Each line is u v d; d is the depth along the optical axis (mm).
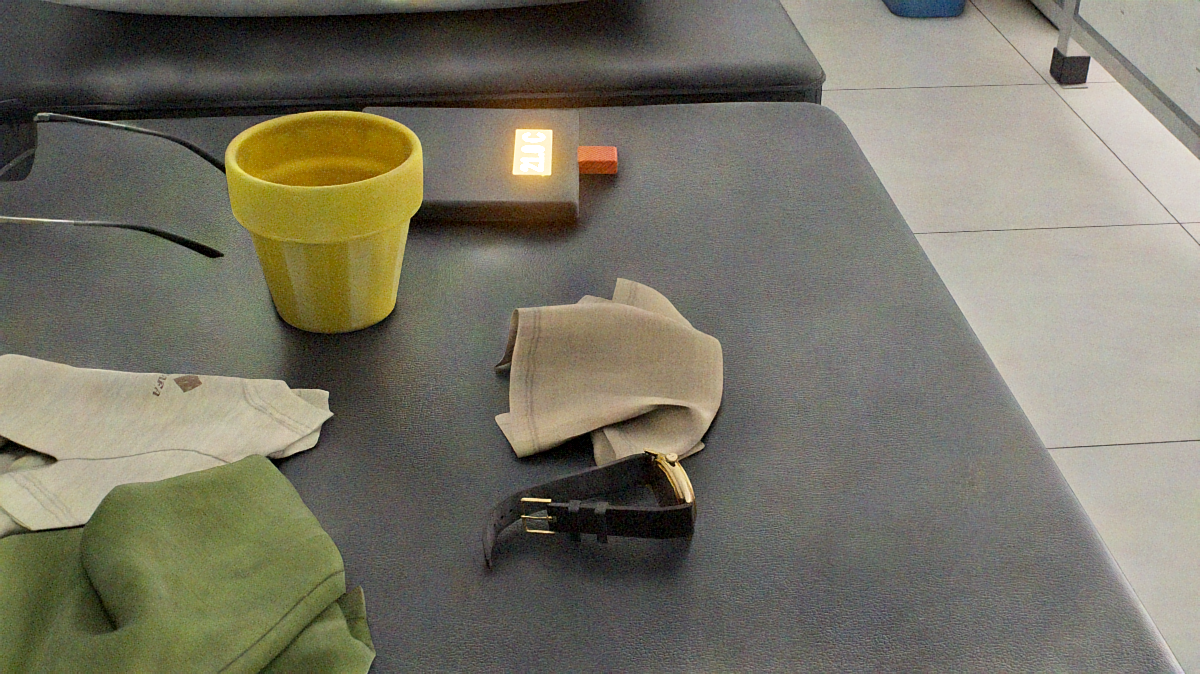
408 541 715
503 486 751
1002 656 656
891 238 977
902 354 858
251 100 1142
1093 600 688
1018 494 753
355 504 737
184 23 1234
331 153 895
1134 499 1942
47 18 1237
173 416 784
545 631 667
